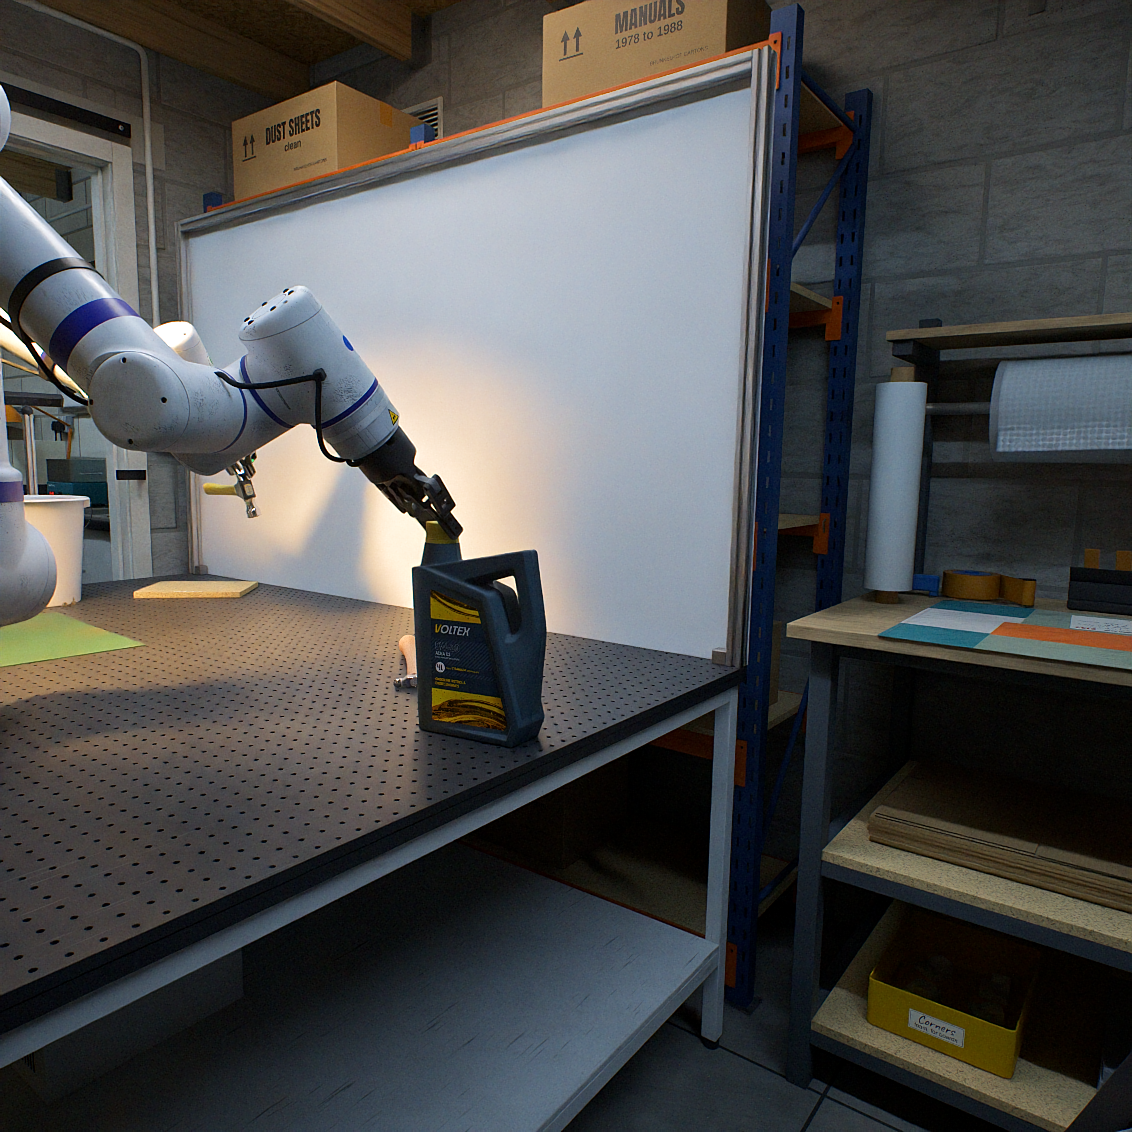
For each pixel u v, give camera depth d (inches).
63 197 162.46
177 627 71.66
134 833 32.57
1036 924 50.59
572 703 51.10
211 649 63.73
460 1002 56.06
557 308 68.59
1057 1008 61.87
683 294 61.67
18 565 44.16
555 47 72.24
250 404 38.02
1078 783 69.34
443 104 103.63
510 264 71.06
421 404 79.07
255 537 97.50
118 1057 49.58
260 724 46.09
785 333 62.97
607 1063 51.09
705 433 61.70
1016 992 63.49
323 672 57.47
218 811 34.72
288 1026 53.41
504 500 74.03
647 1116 58.06
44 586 46.03
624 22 68.44
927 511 73.60
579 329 67.49
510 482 73.42
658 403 63.81
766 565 64.72
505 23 96.83
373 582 85.71
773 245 61.93
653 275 63.00
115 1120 45.64
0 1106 46.48
